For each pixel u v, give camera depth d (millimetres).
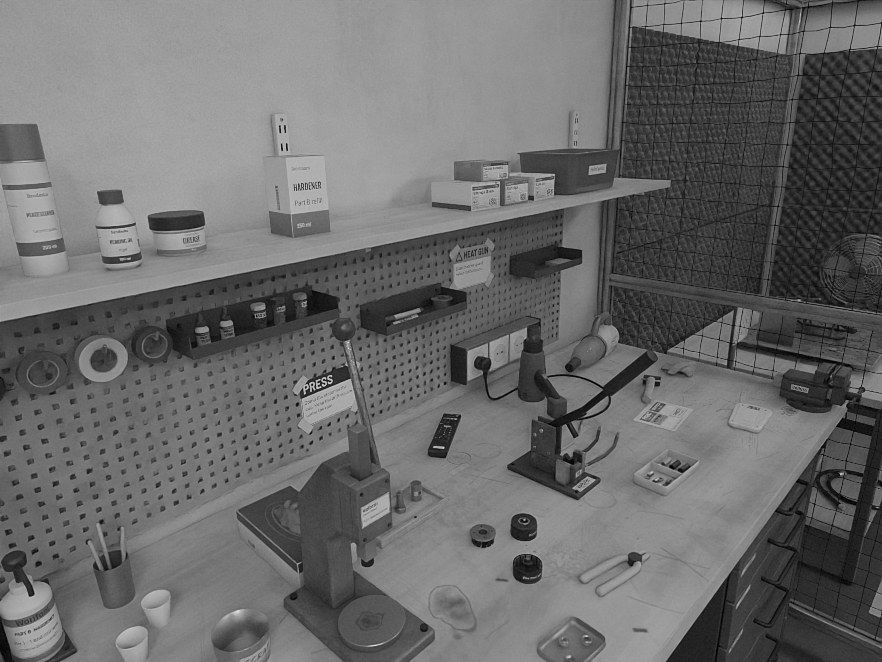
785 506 1485
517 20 1579
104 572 964
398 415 1561
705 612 1349
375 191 1358
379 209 1377
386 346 1443
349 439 813
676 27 2194
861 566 2325
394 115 1353
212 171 1084
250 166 1134
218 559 1096
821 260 2955
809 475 1624
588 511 1203
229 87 1076
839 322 1670
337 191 1285
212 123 1067
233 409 1182
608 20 1876
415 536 1144
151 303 1028
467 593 1002
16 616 847
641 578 1025
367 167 1329
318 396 1325
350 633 886
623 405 1644
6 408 907
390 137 1358
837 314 1669
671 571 1039
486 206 1309
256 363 1198
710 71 2409
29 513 959
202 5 1015
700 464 1356
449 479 1324
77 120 920
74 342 955
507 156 1662
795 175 3178
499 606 973
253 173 1141
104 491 1036
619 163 2022
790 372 1630
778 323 1977
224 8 1042
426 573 1049
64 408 964
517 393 1733
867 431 3243
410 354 1507
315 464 1395
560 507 1218
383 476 828
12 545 975
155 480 1097
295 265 1216
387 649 872
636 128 2086
